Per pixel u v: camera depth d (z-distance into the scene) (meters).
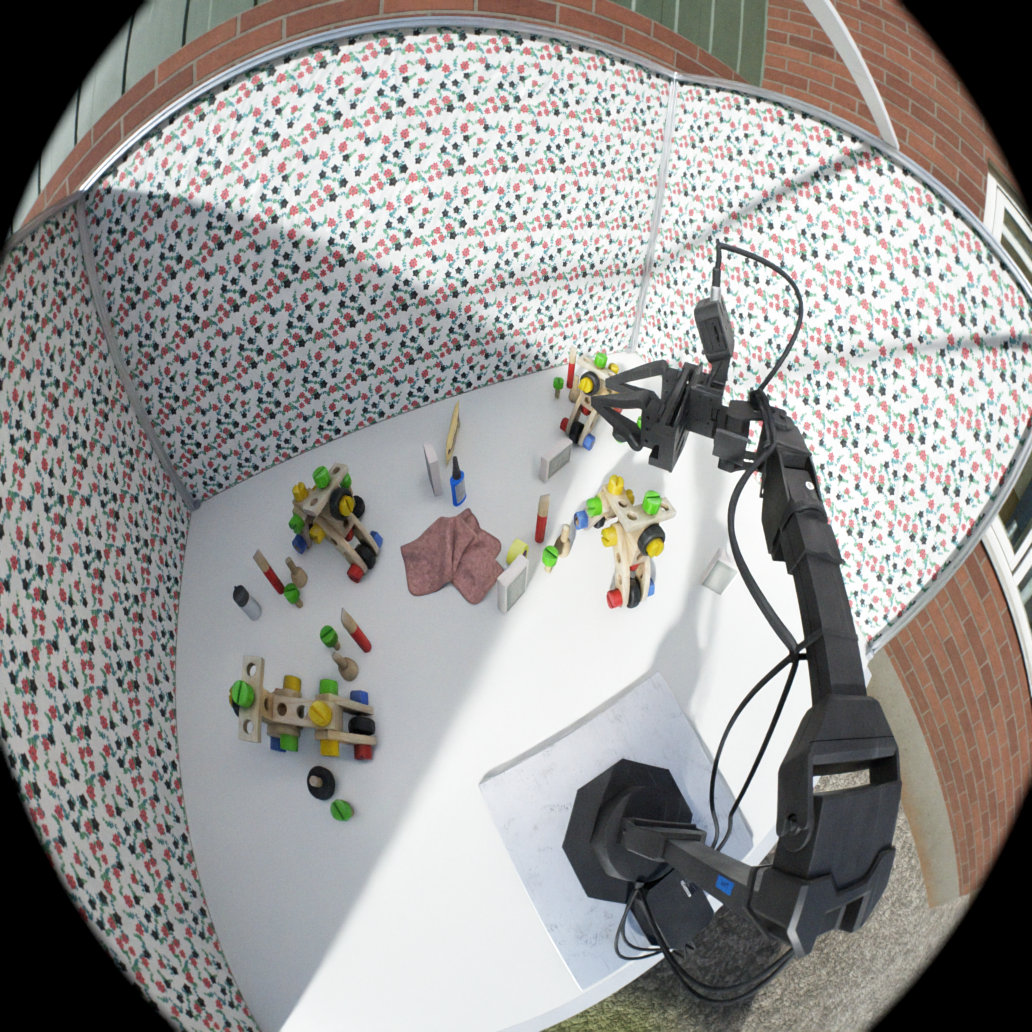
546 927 0.337
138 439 0.495
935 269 0.244
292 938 0.259
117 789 0.170
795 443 0.269
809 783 0.108
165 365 0.504
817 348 0.602
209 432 0.671
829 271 0.502
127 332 0.388
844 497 0.624
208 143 0.303
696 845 0.253
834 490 0.649
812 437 0.682
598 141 0.698
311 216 0.543
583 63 0.535
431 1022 0.218
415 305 0.799
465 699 0.559
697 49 0.630
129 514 0.433
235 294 0.540
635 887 0.318
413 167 0.585
